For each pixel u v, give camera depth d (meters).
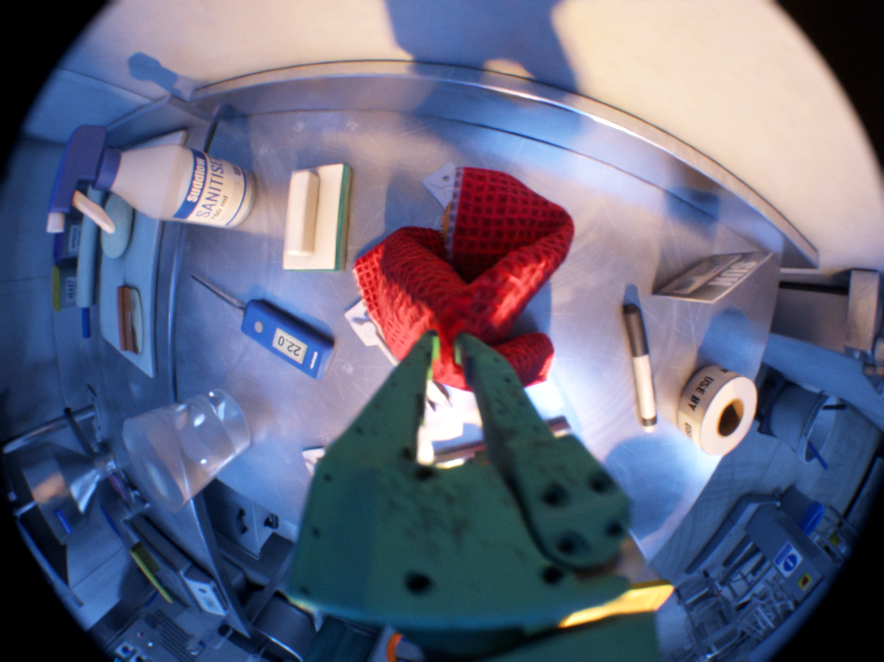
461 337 0.112
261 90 0.215
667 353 0.259
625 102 0.160
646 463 0.278
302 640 0.868
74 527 0.183
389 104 0.242
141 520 0.506
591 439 0.283
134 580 0.545
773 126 0.080
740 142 0.120
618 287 0.258
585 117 0.180
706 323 0.247
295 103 0.251
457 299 0.111
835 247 0.110
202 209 0.227
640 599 0.189
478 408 0.098
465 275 0.223
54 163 0.216
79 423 0.466
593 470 0.051
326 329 0.304
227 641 0.607
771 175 0.123
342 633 1.315
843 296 0.133
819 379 0.365
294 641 0.825
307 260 0.273
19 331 0.219
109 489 0.565
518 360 0.156
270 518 0.838
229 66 0.181
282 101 0.245
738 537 1.137
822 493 0.919
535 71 0.167
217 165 0.225
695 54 0.077
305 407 0.322
